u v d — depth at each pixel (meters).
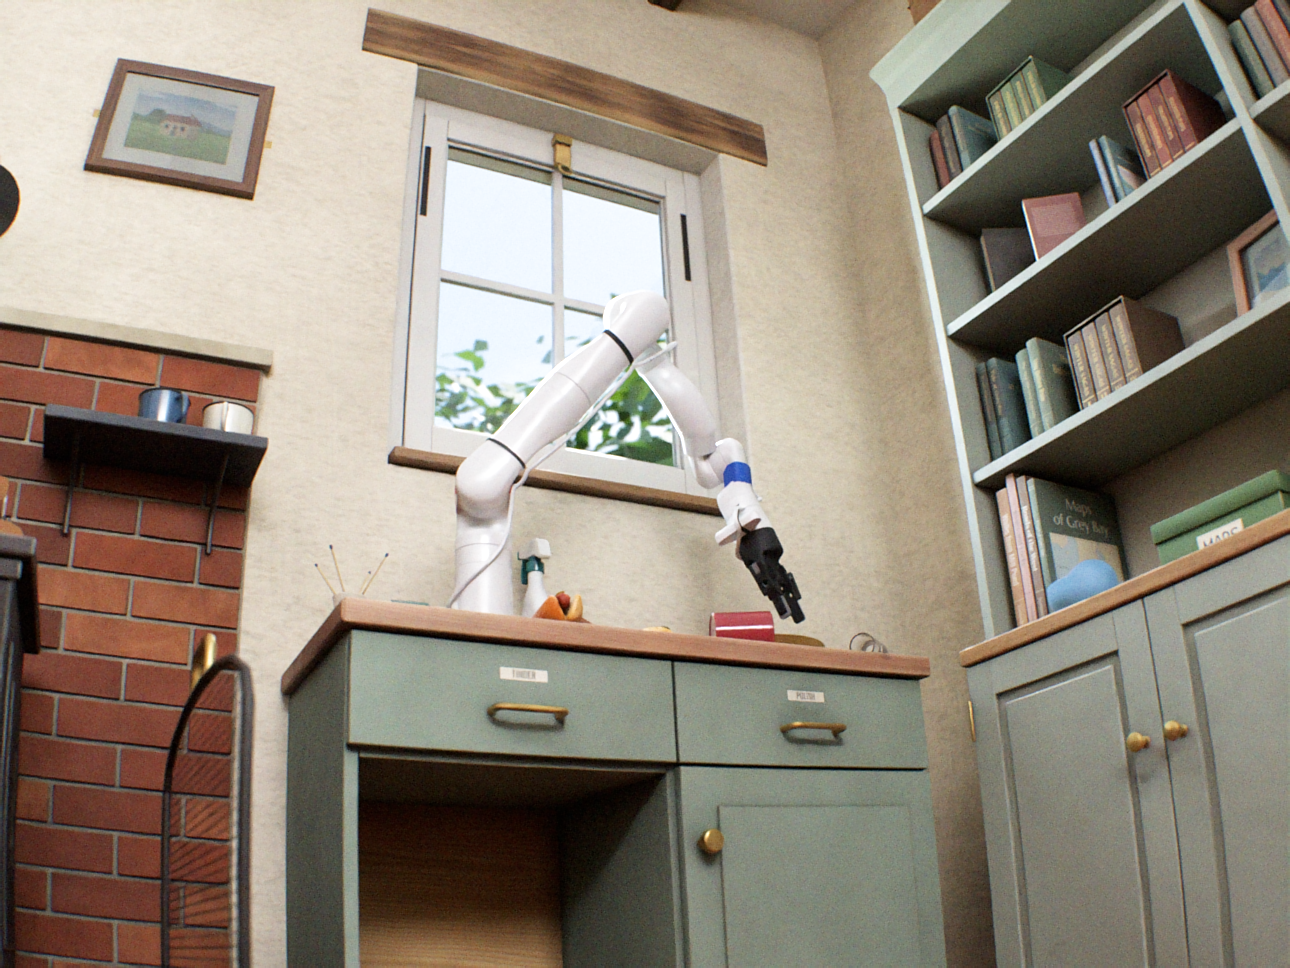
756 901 1.622
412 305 2.340
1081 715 1.662
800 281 2.795
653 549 2.305
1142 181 1.901
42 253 1.870
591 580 2.210
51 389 1.785
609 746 1.604
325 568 1.956
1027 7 2.071
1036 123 1.990
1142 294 2.024
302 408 2.037
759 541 2.032
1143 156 1.825
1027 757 1.749
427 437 2.251
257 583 1.885
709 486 2.138
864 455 2.688
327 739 1.530
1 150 1.881
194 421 1.903
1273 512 1.503
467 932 1.820
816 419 2.652
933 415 2.592
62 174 1.937
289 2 2.341
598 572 2.224
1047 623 1.744
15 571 1.176
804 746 1.765
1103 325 1.882
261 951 1.670
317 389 2.065
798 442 2.598
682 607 2.290
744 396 2.572
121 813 1.620
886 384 2.763
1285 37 1.505
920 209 2.269
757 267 2.738
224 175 2.108
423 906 1.800
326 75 2.320
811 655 1.813
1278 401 1.731
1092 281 1.982
